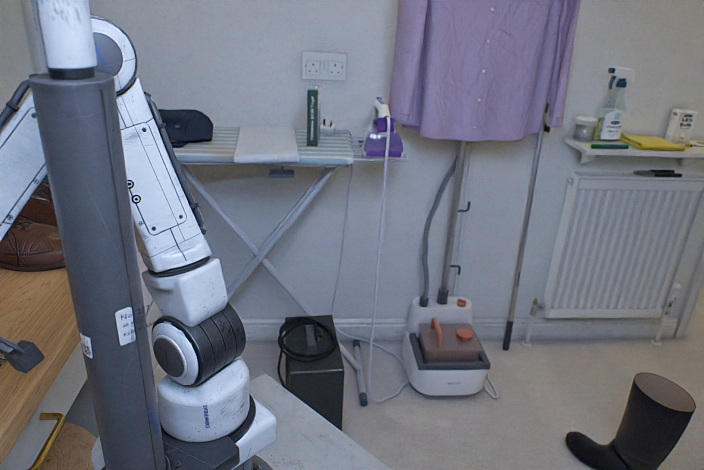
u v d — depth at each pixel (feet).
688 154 5.920
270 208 6.455
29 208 3.400
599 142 6.145
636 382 4.985
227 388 1.870
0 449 1.908
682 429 4.598
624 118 6.098
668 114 6.324
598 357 7.159
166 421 1.876
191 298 1.720
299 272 6.842
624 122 6.326
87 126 1.178
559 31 5.126
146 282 1.795
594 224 6.527
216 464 1.790
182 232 1.720
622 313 7.104
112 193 1.268
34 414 2.279
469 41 5.079
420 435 5.763
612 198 6.422
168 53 5.653
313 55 5.747
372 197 6.490
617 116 6.043
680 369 6.999
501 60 5.190
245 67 5.767
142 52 5.630
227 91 5.856
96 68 1.468
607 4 5.764
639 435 4.813
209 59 5.707
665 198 6.459
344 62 5.800
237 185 6.306
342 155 5.016
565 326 7.434
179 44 5.624
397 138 5.205
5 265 2.957
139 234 1.657
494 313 7.318
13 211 1.455
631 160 6.532
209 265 1.777
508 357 7.074
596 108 6.232
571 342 7.445
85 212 1.247
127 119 1.575
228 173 6.238
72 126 1.165
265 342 7.137
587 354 7.209
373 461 2.619
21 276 2.921
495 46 5.111
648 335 7.605
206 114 5.942
